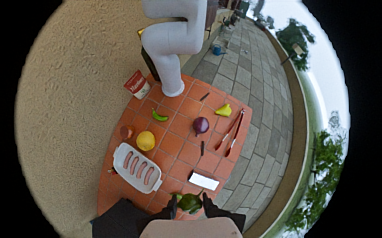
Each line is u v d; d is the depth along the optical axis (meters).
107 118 0.316
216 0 0.166
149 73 0.453
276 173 0.887
